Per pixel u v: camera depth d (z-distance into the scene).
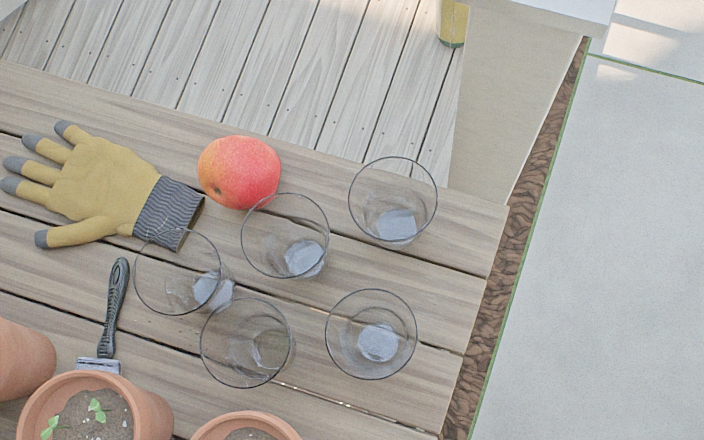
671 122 1.413
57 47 1.529
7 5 1.507
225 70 1.494
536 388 1.321
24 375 0.472
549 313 1.349
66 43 1.530
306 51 1.492
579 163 1.406
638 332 1.331
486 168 0.643
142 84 1.499
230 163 0.468
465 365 1.338
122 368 0.518
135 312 0.527
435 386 0.502
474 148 0.603
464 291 0.515
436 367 0.505
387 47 1.483
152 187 0.528
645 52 1.447
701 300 1.337
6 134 0.579
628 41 1.454
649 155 1.401
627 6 1.470
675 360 1.317
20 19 1.549
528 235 1.383
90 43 1.526
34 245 0.542
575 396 1.314
